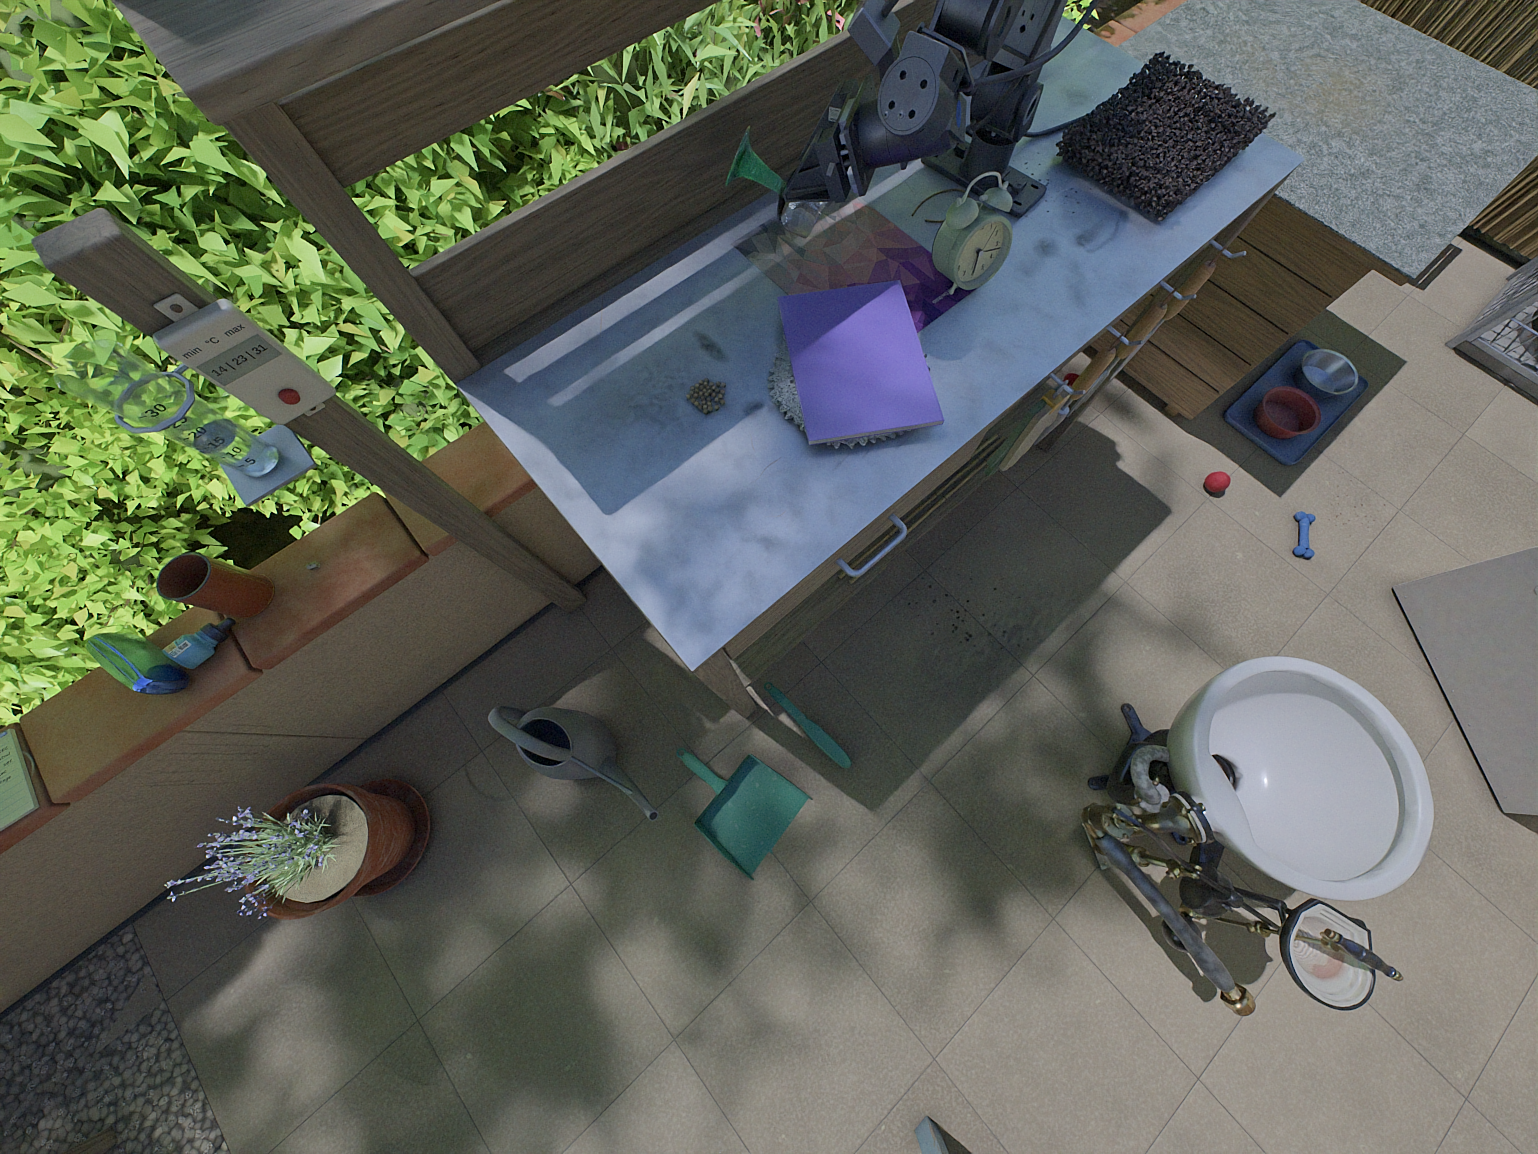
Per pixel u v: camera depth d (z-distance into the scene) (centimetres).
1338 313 182.4
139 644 89.6
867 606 147.9
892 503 65.2
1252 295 130.8
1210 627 146.5
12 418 91.5
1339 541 155.0
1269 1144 110.9
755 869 126.8
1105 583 150.4
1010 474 161.5
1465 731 136.7
